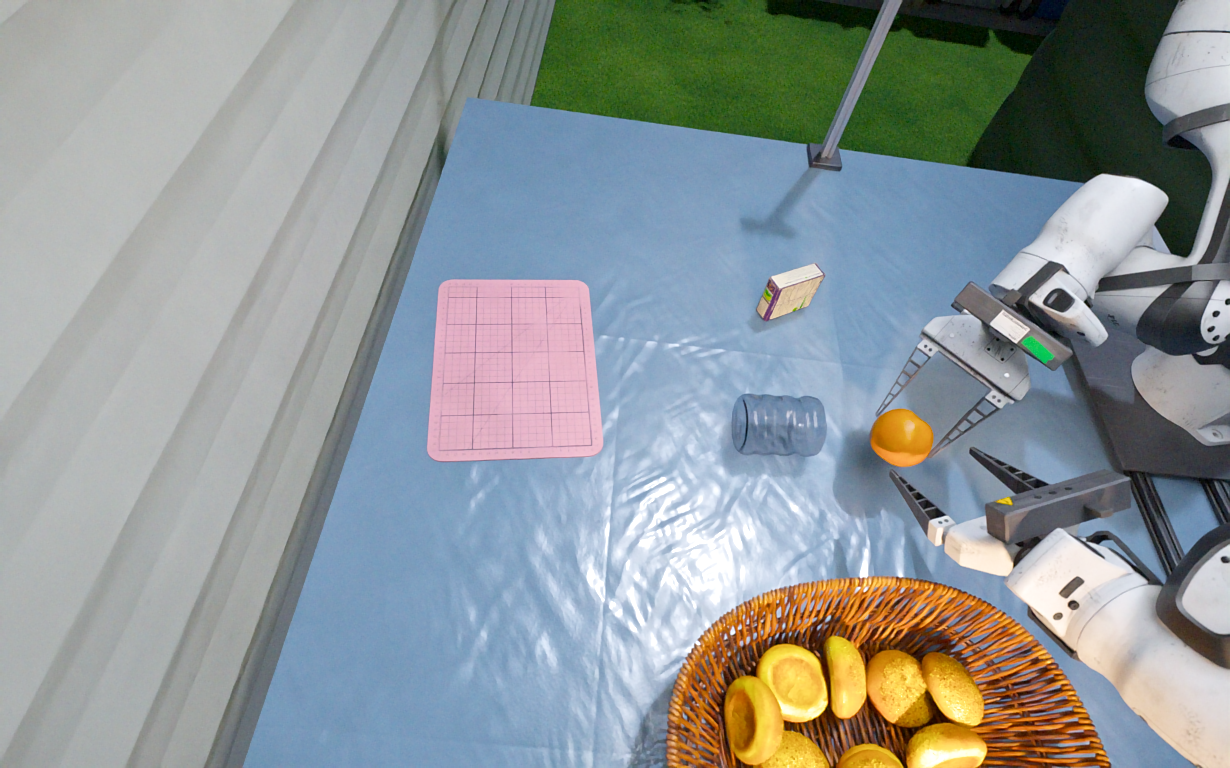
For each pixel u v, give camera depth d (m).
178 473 0.585
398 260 1.157
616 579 0.746
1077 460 0.915
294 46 0.703
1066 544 0.514
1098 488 0.559
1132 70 1.871
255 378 0.699
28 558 0.431
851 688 0.632
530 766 0.634
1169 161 1.723
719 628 0.625
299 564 0.877
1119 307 0.729
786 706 0.646
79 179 0.435
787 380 0.934
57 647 0.457
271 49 0.657
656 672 0.695
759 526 0.803
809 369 0.950
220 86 0.570
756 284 1.033
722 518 0.803
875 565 0.792
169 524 0.581
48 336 0.419
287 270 0.746
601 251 1.034
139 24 0.475
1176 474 0.891
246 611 0.735
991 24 3.532
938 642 0.708
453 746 0.636
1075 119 2.032
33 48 0.392
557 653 0.694
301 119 0.732
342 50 0.818
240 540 0.711
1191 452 0.913
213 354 0.618
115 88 0.459
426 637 0.688
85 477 0.472
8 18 0.374
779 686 0.654
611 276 1.007
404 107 1.072
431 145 1.258
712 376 0.922
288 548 0.837
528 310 0.947
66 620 0.463
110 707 0.527
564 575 0.741
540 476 0.806
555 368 0.896
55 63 0.408
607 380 0.897
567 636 0.705
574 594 0.731
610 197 1.108
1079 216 0.709
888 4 0.994
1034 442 0.924
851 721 0.680
